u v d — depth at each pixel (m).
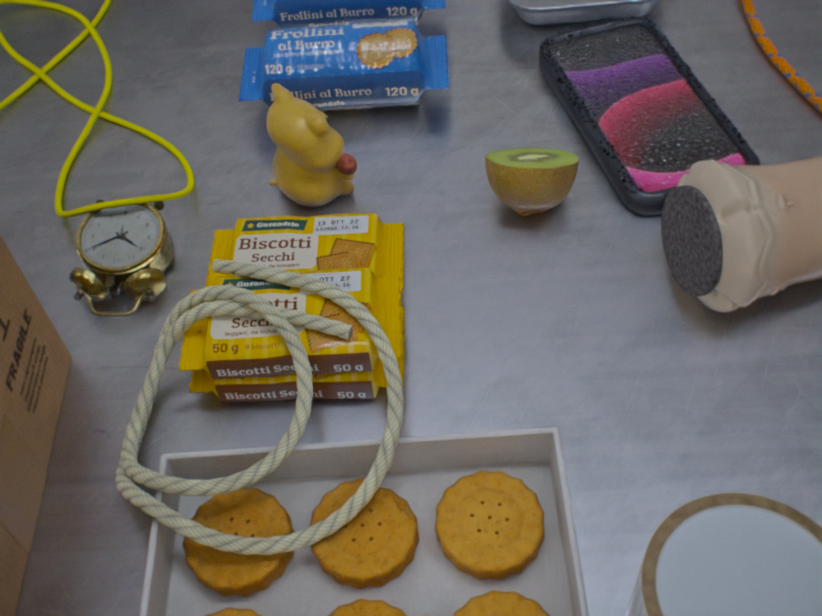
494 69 0.708
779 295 0.564
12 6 0.801
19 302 0.503
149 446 0.530
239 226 0.594
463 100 0.689
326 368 0.512
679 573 0.370
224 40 0.752
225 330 0.513
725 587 0.366
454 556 0.459
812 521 0.378
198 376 0.541
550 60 0.684
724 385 0.529
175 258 0.615
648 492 0.493
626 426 0.517
